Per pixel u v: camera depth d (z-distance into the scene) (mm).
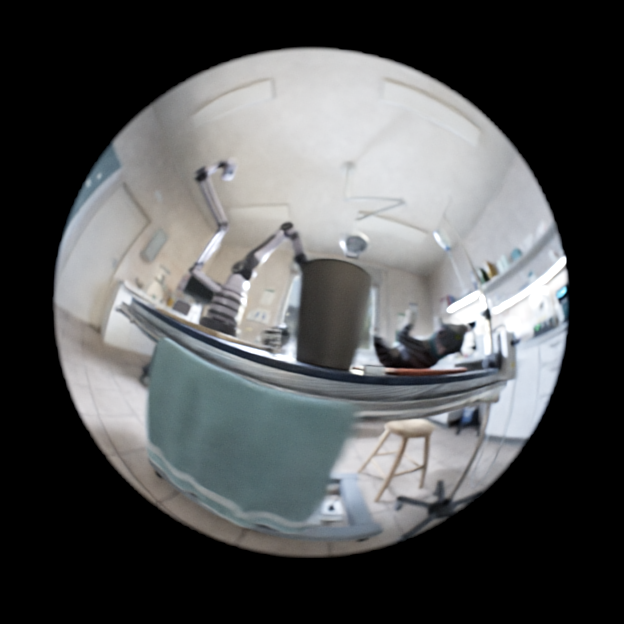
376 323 2381
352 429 111
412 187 1206
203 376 135
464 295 1386
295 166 1353
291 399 133
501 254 703
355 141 906
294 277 2813
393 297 2495
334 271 393
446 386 170
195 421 110
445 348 232
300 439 109
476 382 156
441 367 1274
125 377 437
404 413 118
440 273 2179
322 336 334
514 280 528
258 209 2043
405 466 421
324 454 95
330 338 330
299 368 203
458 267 1652
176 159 893
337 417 117
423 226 1670
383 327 2272
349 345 337
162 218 1329
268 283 2677
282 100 461
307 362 322
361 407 154
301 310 394
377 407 152
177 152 778
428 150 650
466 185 726
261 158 1239
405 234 1890
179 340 222
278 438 110
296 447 105
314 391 191
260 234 2696
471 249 1296
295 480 80
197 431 98
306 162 1284
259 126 783
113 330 624
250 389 134
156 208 1125
